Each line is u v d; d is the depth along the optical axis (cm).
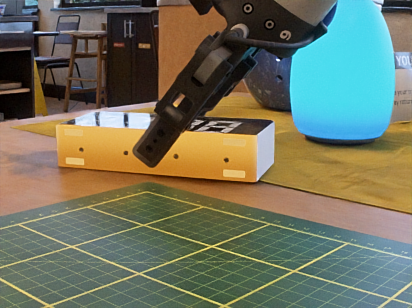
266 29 43.3
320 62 57.9
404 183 46.3
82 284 27.6
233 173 46.2
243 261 30.6
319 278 28.5
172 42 149.9
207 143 46.4
